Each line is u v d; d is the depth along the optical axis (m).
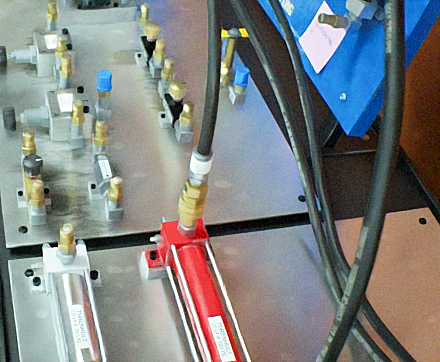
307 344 0.692
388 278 0.756
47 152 0.897
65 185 0.854
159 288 0.743
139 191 0.850
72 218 0.815
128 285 0.745
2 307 0.738
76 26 1.120
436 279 0.754
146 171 0.876
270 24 1.176
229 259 0.775
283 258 0.777
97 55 1.061
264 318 0.716
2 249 0.797
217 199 0.843
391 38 0.379
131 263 0.768
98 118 0.924
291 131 0.809
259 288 0.745
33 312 0.716
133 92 0.995
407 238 0.801
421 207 0.861
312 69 0.959
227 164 0.890
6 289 0.756
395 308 0.724
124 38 1.098
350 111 0.870
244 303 0.730
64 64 0.920
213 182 0.865
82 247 0.720
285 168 0.887
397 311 0.721
